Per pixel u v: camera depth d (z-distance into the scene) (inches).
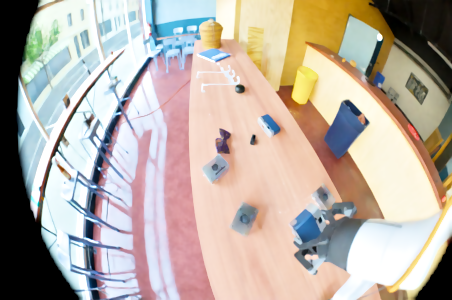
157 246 32.52
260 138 25.93
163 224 40.10
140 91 99.10
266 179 20.26
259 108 32.07
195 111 28.95
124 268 17.85
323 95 98.82
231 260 11.58
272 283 9.47
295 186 19.65
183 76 121.04
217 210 16.11
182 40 111.29
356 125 57.33
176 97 97.98
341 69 77.20
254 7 72.56
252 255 12.28
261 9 74.51
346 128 64.72
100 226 23.79
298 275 9.98
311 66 106.85
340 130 69.37
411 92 125.00
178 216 44.50
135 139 65.64
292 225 8.40
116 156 53.92
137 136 67.46
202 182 18.63
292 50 105.35
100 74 42.59
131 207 39.51
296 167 22.14
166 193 50.11
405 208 26.54
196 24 162.07
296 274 10.13
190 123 26.39
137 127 72.11
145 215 39.85
